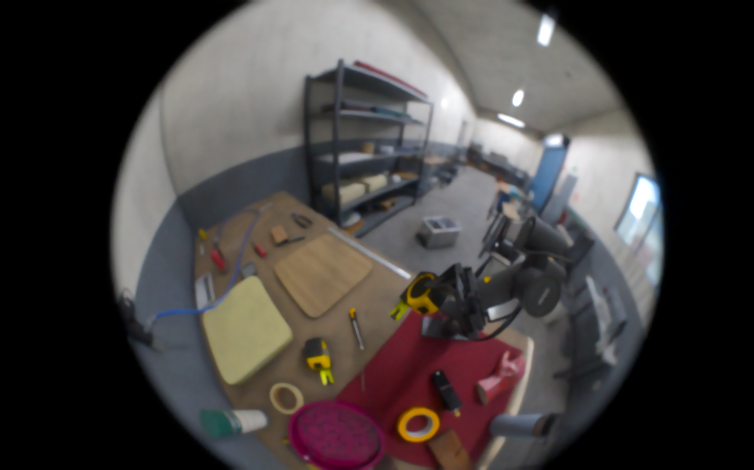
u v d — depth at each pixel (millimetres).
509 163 6819
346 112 903
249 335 315
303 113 1006
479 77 2644
